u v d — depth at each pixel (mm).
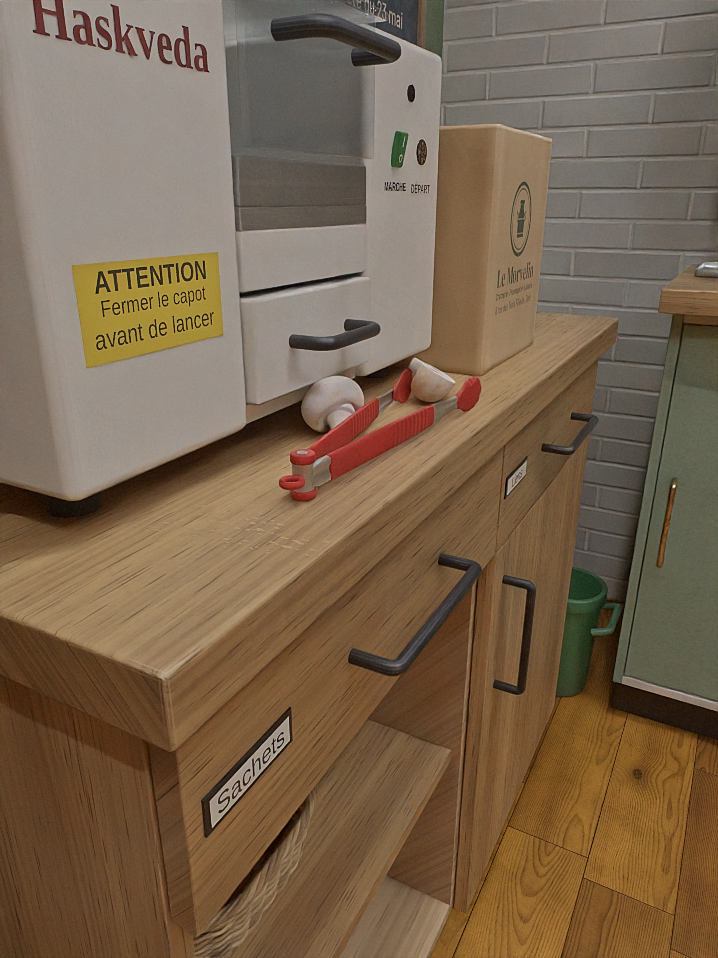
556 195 1696
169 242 393
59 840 410
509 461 763
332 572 392
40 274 328
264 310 472
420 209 671
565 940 1063
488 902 1120
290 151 597
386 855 748
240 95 602
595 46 1560
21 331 342
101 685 300
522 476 819
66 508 415
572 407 1021
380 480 473
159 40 362
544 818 1273
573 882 1153
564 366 829
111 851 385
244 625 323
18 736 393
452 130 684
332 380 539
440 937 1067
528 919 1094
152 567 361
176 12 369
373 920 967
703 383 1214
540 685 1208
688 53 1485
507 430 659
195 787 346
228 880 391
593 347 973
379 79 562
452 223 713
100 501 430
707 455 1248
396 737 913
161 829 356
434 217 703
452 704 869
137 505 434
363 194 572
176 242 398
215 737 354
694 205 1568
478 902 1120
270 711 399
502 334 793
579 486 1198
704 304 1136
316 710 451
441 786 922
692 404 1233
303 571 363
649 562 1361
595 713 1533
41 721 375
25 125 307
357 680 501
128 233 367
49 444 360
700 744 1446
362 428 550
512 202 742
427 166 668
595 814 1281
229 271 443
